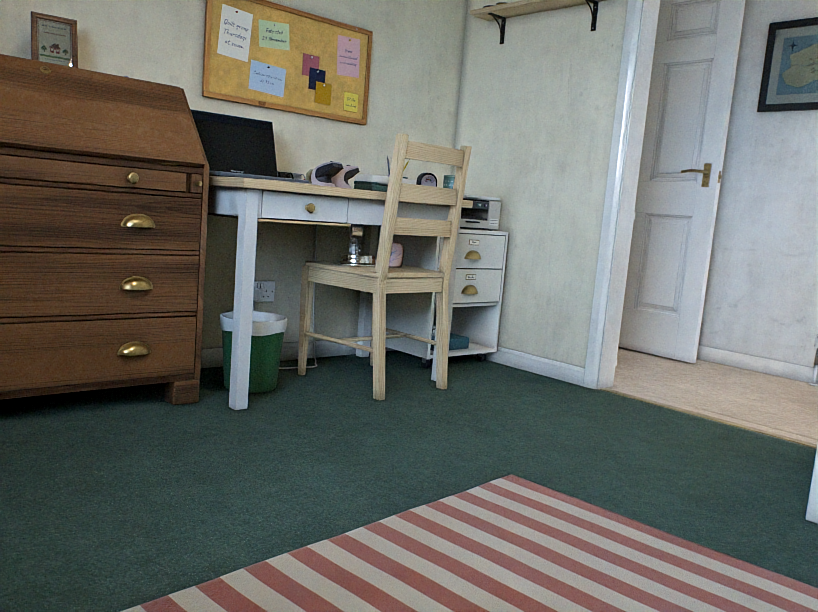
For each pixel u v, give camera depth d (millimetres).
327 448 2073
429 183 2946
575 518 1713
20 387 2039
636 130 2997
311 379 2861
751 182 3831
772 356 3780
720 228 3959
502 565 1452
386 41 3281
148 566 1345
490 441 2262
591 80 3081
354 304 3390
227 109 2818
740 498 1948
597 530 1656
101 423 2127
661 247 3983
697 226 3821
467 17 3582
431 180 2954
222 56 2758
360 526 1587
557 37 3200
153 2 2569
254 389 2582
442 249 2844
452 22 3530
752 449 2409
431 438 2243
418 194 2615
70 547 1391
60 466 1782
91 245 2109
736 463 2246
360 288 2669
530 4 3158
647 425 2596
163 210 2236
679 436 2490
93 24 2448
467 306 3308
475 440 2259
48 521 1490
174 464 1856
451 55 3559
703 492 1970
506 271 3451
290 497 1710
